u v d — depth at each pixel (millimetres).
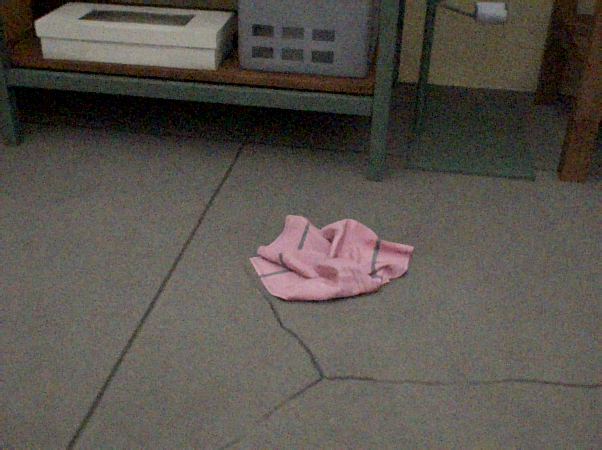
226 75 1659
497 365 1139
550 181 1694
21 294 1276
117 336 1183
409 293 1300
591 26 1551
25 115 1978
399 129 1943
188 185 1643
